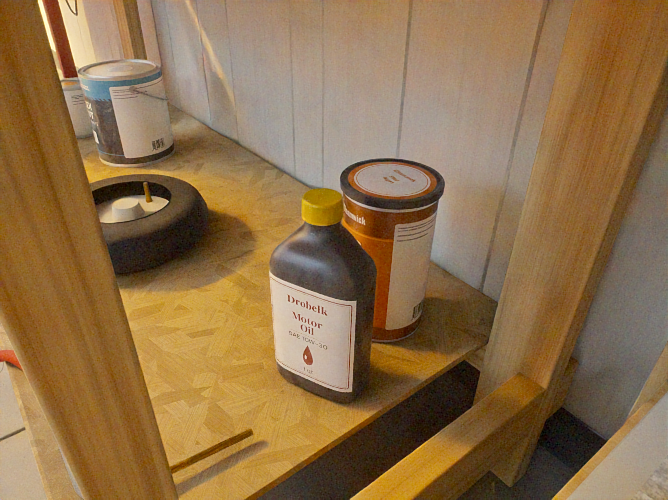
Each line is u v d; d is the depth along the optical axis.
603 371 0.640
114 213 0.797
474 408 0.568
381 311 0.609
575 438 0.707
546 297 0.550
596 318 0.623
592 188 0.467
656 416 0.398
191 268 0.773
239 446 0.510
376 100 0.809
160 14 1.386
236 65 1.139
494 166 0.669
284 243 0.490
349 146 0.906
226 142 1.220
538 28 0.561
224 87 1.224
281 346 0.553
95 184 0.855
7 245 0.151
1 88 0.132
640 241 0.548
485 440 0.535
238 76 1.149
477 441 0.531
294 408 0.551
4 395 0.840
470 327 0.665
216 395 0.565
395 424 0.799
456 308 0.698
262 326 0.663
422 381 0.585
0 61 0.130
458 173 0.723
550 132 0.482
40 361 0.175
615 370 0.626
